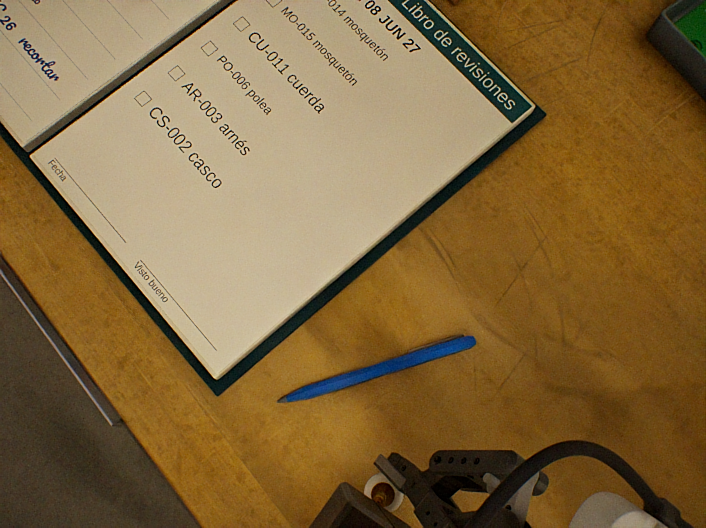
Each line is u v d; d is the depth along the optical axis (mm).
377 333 489
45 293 494
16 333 1392
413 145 506
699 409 479
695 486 467
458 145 506
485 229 507
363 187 498
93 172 499
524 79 534
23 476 1330
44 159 501
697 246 505
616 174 517
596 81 534
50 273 497
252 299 479
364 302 494
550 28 544
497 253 503
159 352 485
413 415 476
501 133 509
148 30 526
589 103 530
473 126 510
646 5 549
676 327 491
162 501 1321
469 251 503
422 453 471
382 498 381
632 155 521
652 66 537
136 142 505
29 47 522
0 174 514
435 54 523
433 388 481
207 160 502
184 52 522
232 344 472
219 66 519
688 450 472
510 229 507
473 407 478
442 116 511
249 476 466
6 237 503
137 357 484
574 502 464
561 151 521
